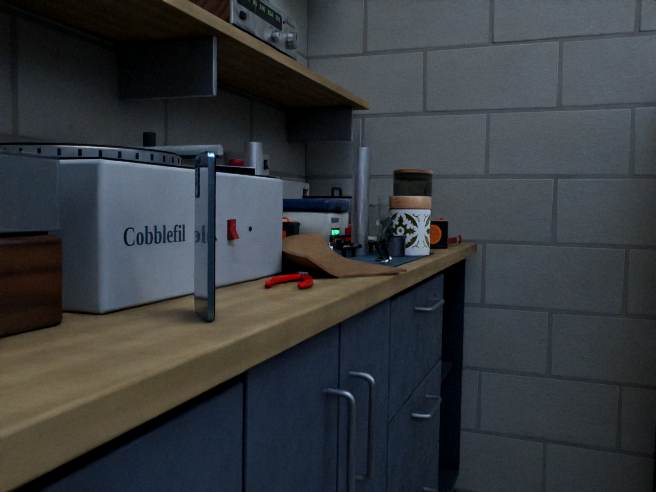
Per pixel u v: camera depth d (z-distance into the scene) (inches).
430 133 86.06
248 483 23.51
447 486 78.98
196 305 25.70
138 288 26.80
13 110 43.16
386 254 50.41
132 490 16.97
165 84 51.24
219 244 33.08
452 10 84.15
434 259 54.72
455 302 82.90
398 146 87.75
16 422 12.66
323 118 84.02
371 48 88.41
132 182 26.16
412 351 49.98
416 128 86.72
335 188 81.54
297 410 27.79
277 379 25.65
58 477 14.64
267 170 73.87
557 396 81.86
